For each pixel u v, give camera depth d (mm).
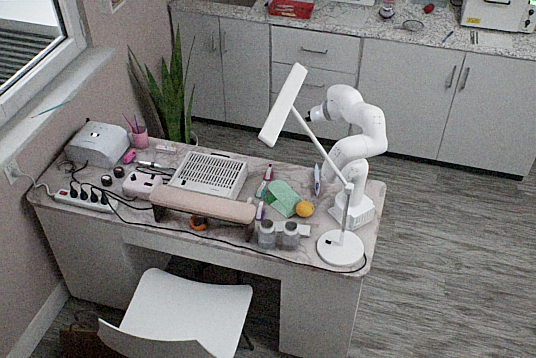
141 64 3045
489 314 2703
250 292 2225
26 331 2482
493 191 3334
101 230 2251
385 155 3566
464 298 2771
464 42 2859
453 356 2539
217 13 3123
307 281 2084
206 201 2011
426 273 2885
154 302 2210
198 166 2292
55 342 2589
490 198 3290
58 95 2278
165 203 2024
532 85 2888
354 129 3409
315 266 1962
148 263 2616
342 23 3003
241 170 2231
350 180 2009
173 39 3381
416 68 3012
